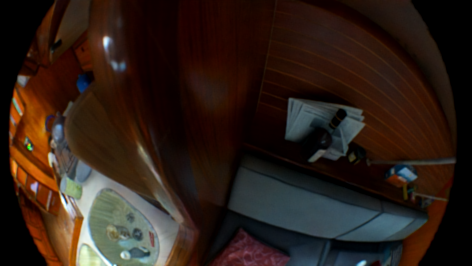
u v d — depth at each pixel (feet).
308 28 1.131
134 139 0.187
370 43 0.803
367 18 0.600
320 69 1.427
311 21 1.050
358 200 1.290
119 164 0.268
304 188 1.464
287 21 1.179
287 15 1.120
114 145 0.243
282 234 2.244
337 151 1.603
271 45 1.497
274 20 1.233
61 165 1.140
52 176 1.279
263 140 2.060
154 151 0.210
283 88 1.874
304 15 1.031
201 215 0.636
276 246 2.098
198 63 0.304
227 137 0.861
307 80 1.622
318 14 0.940
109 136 0.224
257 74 1.265
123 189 1.256
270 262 1.753
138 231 1.409
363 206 1.224
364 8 0.402
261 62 1.288
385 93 1.053
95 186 1.207
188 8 0.181
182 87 0.282
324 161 1.860
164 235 1.042
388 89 0.987
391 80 0.881
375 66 0.947
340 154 1.620
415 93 0.631
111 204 1.388
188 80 0.294
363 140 1.714
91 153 0.181
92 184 1.212
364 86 1.217
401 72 0.688
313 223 1.765
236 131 1.101
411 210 0.822
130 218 1.438
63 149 1.352
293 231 2.282
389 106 1.105
